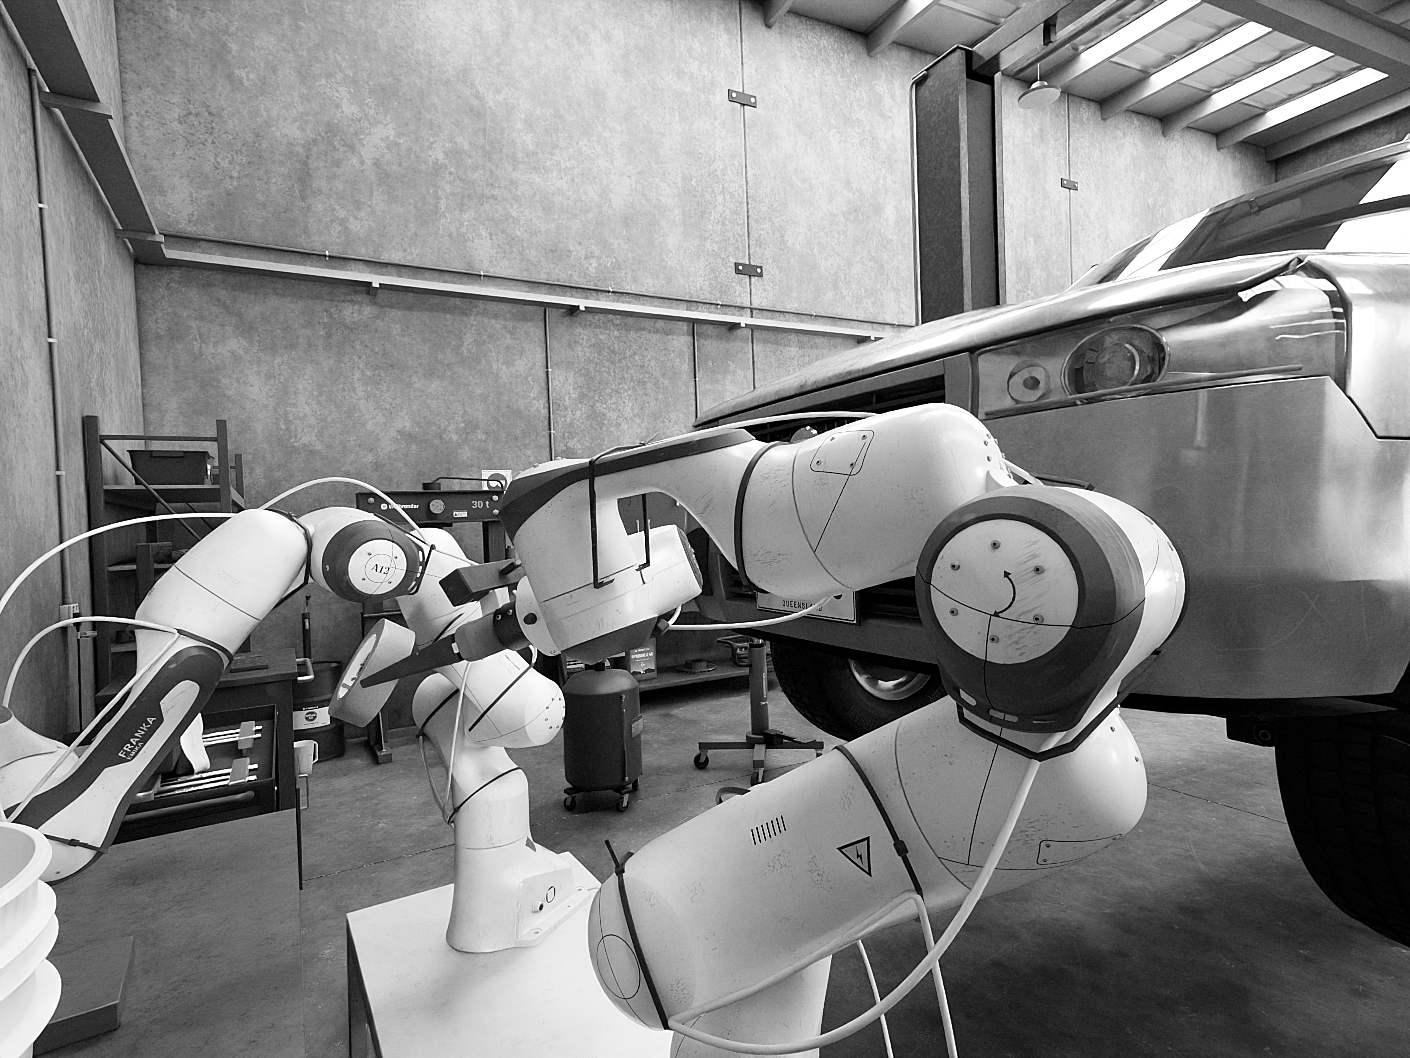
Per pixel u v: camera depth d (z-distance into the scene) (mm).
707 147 6910
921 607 392
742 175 7085
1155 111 9973
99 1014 873
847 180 7680
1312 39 7627
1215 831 3399
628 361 6512
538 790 4211
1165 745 4605
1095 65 8382
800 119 7409
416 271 5702
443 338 5787
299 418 5323
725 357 6975
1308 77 9557
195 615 855
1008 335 1299
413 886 3151
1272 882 2945
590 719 3810
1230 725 1764
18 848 512
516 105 6081
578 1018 956
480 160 5940
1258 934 2601
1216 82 9454
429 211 5753
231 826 1465
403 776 4564
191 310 5041
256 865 1285
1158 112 10008
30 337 2726
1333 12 7739
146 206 4165
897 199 7997
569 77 6295
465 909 1128
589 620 639
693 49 6853
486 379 5936
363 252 5533
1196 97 9711
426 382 5724
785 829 484
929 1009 2251
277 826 1451
